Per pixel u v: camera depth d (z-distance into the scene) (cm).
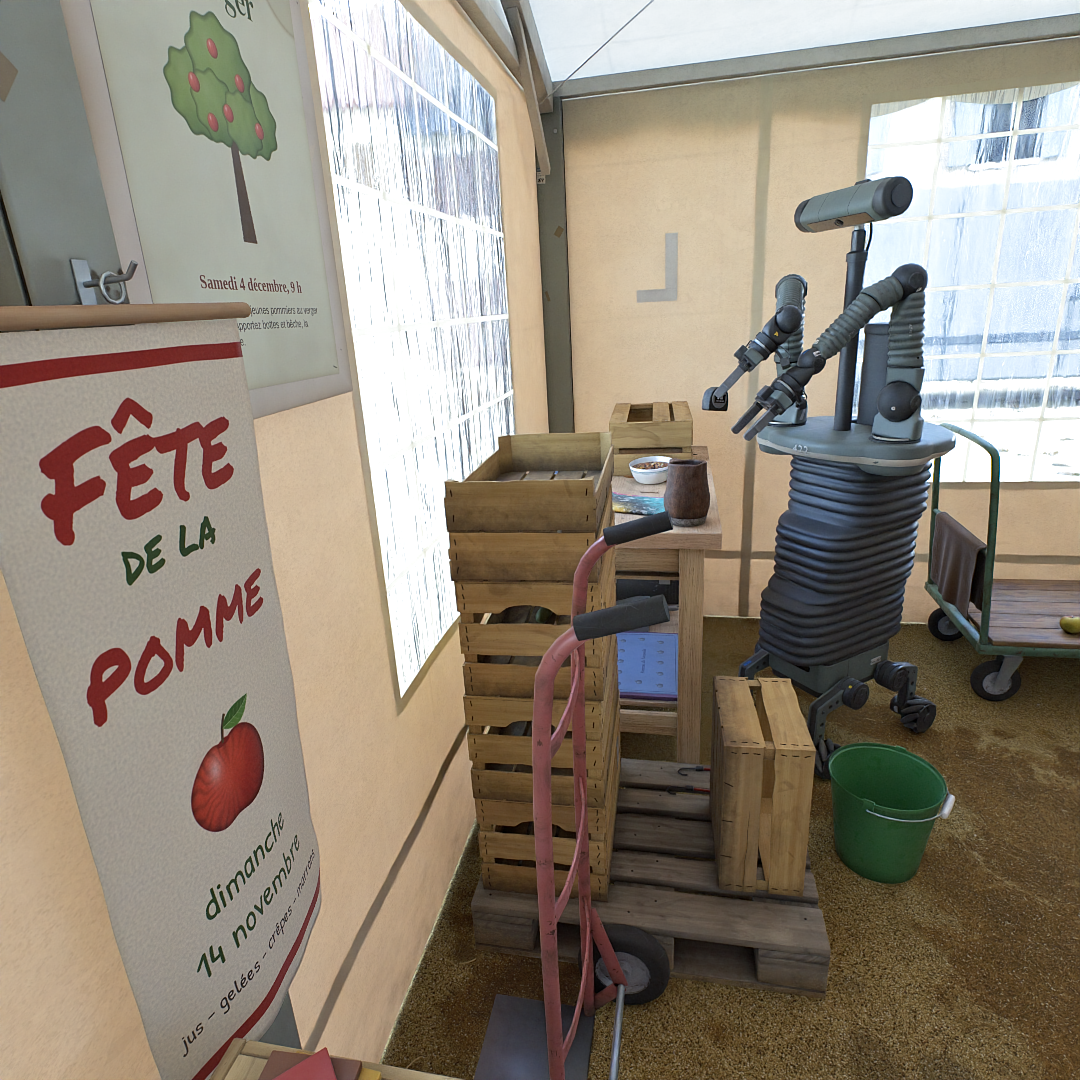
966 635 255.1
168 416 70.1
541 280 295.0
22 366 54.8
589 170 282.5
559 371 305.9
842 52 248.5
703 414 305.0
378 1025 144.0
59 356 58.0
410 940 161.2
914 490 210.4
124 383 64.9
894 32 244.3
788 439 210.5
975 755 225.6
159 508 69.2
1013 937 162.7
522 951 164.8
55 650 58.3
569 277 297.2
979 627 253.6
